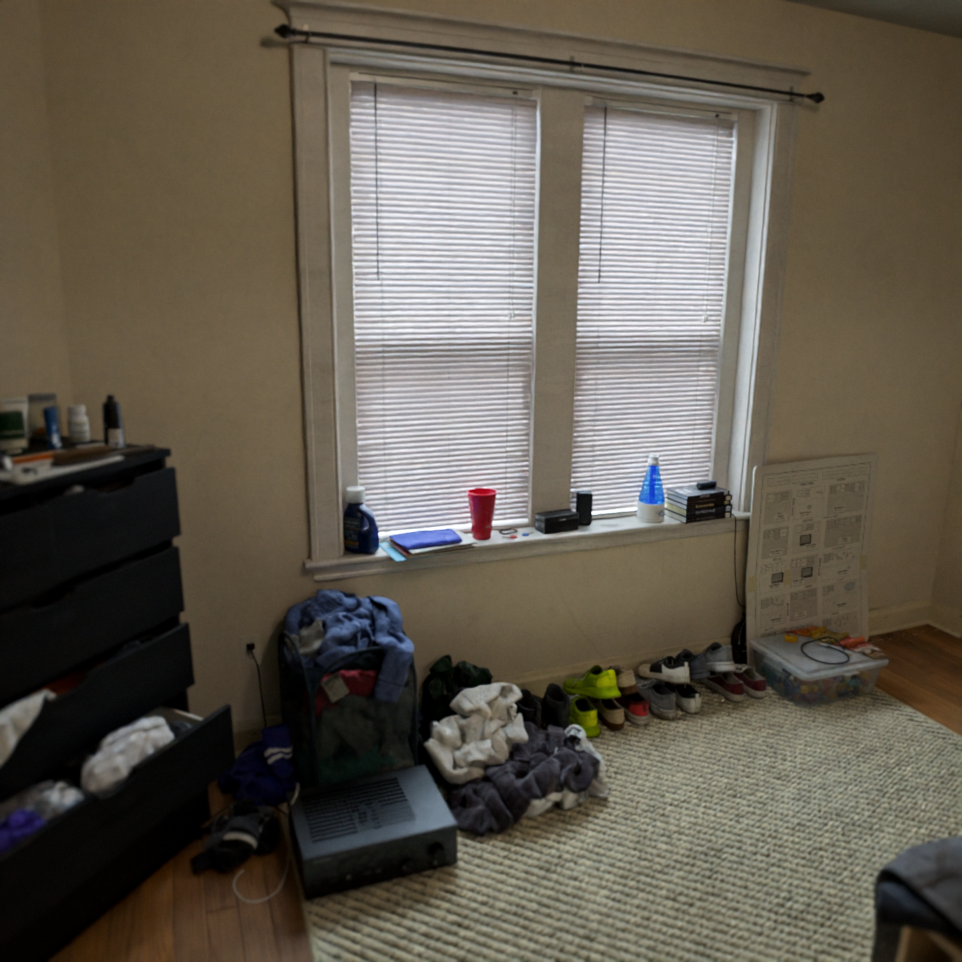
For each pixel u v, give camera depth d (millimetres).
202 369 2487
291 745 2505
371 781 2419
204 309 2448
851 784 2670
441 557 2918
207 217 2390
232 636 2721
